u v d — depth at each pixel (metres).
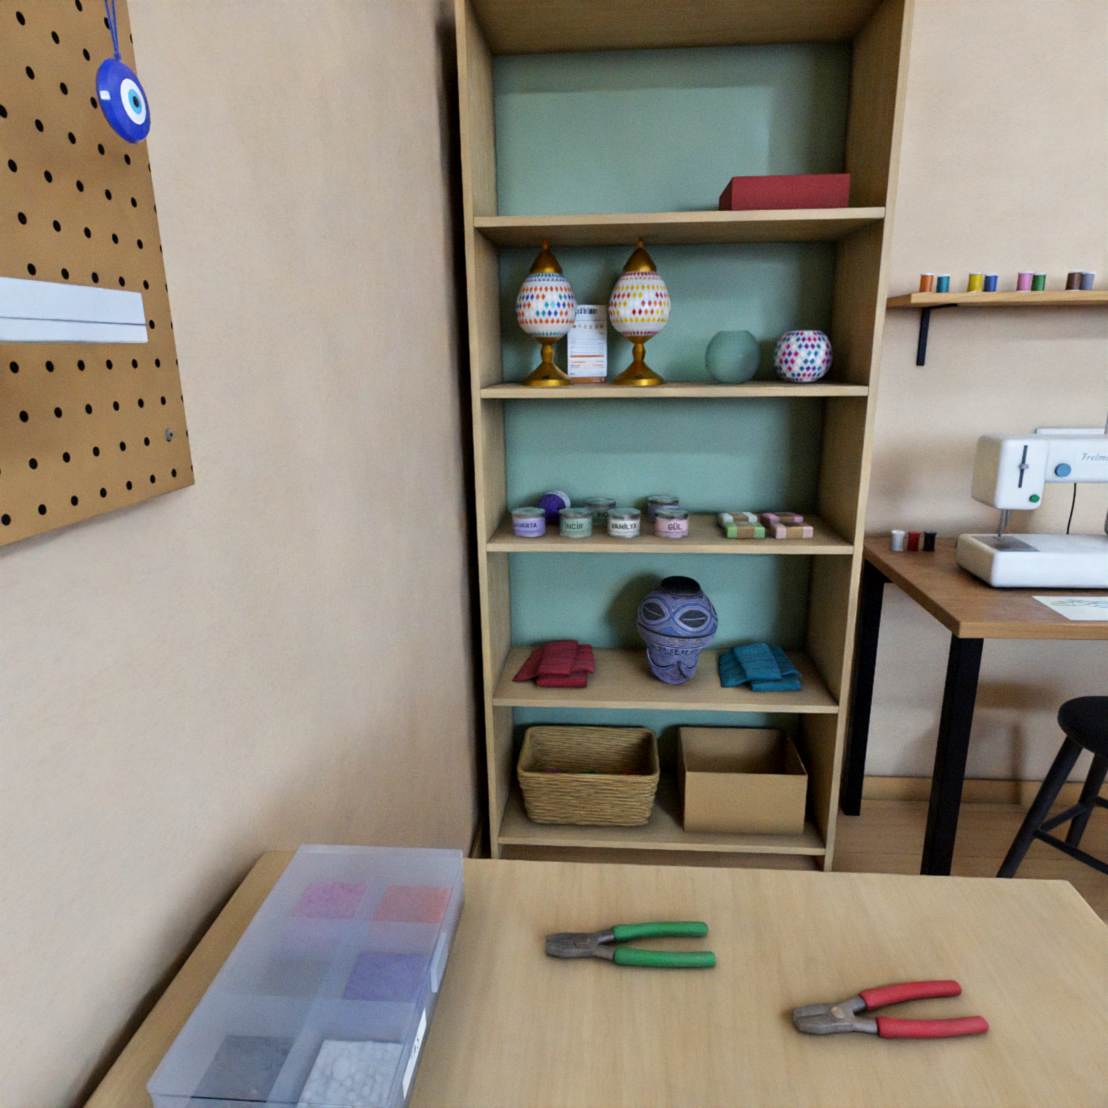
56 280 0.423
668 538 1.617
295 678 0.793
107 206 0.465
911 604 1.910
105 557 0.498
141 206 0.498
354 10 0.952
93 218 0.452
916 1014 0.506
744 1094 0.453
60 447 0.427
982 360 1.746
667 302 1.571
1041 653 1.920
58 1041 0.459
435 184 1.374
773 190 1.431
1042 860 1.801
